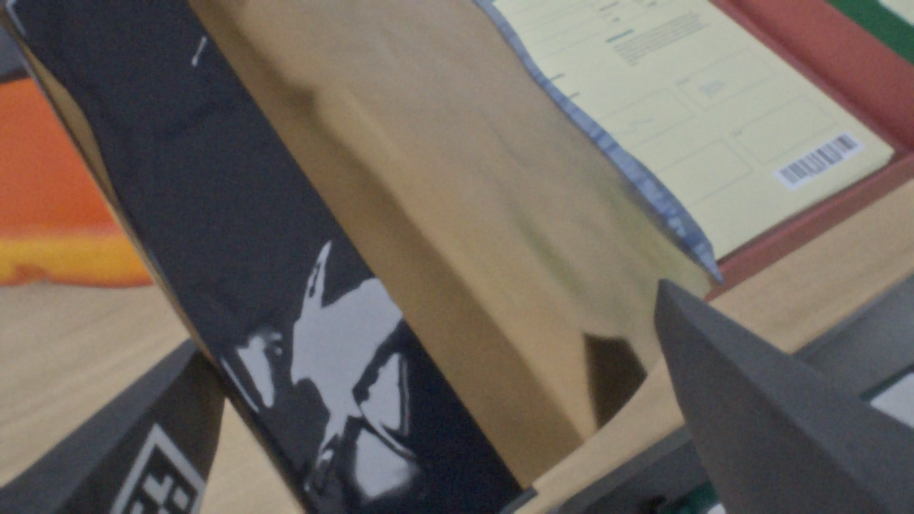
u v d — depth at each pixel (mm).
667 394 307
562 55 428
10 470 297
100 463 75
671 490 1165
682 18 445
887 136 384
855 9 401
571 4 457
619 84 412
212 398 103
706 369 90
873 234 352
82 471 74
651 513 1140
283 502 286
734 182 367
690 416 98
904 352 842
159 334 334
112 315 341
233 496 288
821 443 66
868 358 909
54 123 314
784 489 75
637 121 394
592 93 408
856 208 341
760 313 329
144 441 84
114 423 82
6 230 283
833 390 74
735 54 424
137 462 82
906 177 349
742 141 383
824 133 384
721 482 91
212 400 103
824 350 990
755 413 78
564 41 436
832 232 353
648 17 447
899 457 63
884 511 58
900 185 359
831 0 413
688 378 96
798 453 70
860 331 901
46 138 309
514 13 453
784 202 358
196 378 98
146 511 84
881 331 864
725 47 428
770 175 368
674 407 304
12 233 283
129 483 80
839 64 394
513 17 451
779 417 73
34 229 283
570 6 456
